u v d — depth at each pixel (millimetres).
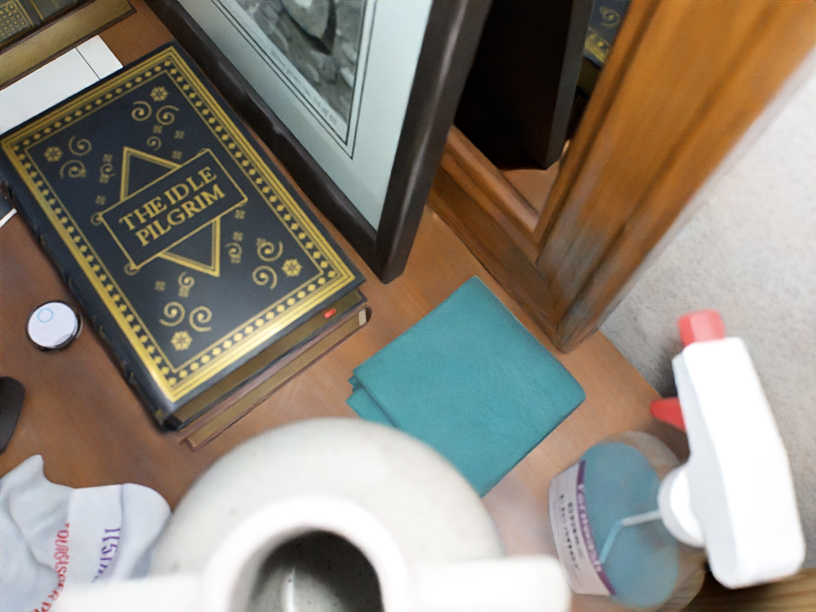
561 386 530
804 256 368
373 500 252
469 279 555
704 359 294
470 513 277
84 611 208
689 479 310
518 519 509
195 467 516
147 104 521
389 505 253
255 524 212
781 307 405
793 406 452
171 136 512
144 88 525
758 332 435
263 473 264
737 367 293
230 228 489
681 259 454
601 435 531
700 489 300
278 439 284
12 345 542
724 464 279
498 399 526
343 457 268
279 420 529
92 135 511
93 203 493
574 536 440
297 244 487
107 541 485
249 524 212
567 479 453
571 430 532
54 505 493
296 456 268
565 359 550
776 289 400
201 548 252
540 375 532
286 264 482
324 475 258
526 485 517
